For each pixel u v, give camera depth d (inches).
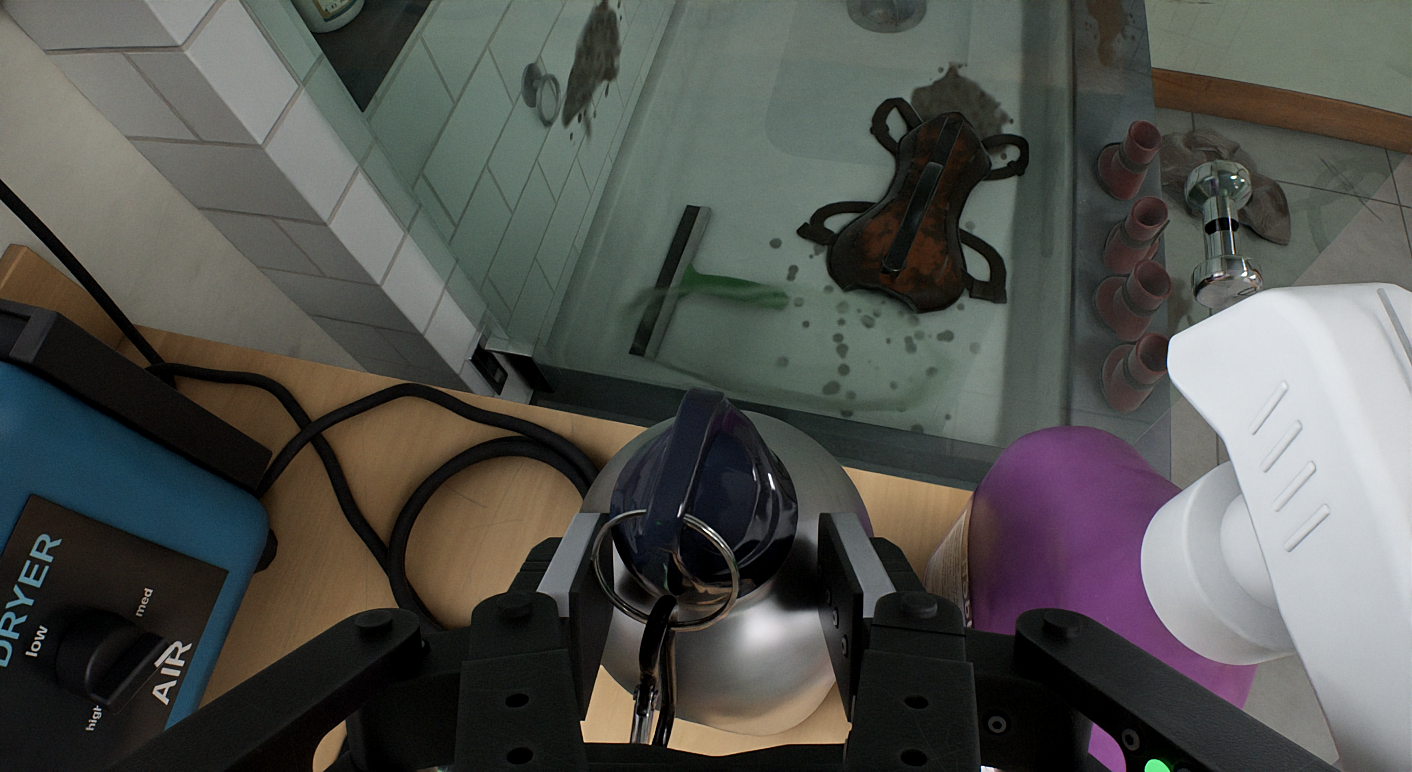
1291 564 3.85
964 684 3.04
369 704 3.75
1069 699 3.45
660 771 2.90
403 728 3.82
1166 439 28.93
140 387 11.31
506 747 2.69
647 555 4.67
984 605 8.29
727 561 4.56
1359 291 3.80
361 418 16.08
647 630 4.80
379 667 3.63
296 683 3.38
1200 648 4.95
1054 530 7.04
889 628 3.89
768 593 5.82
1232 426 4.41
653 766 2.94
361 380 16.52
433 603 14.07
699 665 5.84
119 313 16.23
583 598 4.59
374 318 24.31
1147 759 2.98
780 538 5.32
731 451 5.31
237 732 2.99
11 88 14.60
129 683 9.81
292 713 3.15
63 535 9.64
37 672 9.36
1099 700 3.26
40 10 13.74
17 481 8.93
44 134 15.66
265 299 23.74
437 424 15.78
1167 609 5.04
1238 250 13.19
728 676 5.83
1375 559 3.17
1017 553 7.58
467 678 3.13
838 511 6.29
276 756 3.01
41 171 15.78
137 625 10.42
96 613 10.22
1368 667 3.19
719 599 5.20
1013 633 7.48
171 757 2.80
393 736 3.81
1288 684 41.44
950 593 10.07
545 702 2.97
